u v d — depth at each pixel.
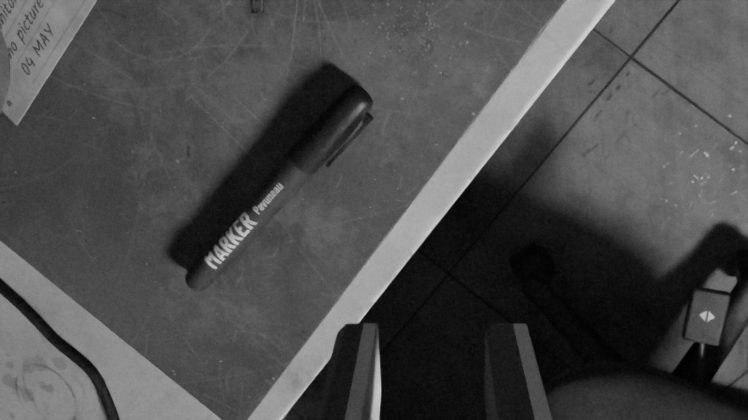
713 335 0.758
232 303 0.370
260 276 0.359
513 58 0.287
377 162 0.320
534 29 0.281
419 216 0.325
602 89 1.031
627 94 1.021
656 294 1.100
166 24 0.330
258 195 0.329
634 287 1.108
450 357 1.247
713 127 1.000
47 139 0.373
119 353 0.409
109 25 0.340
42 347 0.427
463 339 1.228
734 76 0.971
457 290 1.202
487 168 1.119
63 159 0.374
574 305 1.147
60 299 0.410
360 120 0.307
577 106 1.048
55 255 0.397
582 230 1.104
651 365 1.140
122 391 0.418
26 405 0.448
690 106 1.000
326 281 0.348
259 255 0.355
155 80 0.342
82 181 0.375
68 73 0.356
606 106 1.035
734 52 0.962
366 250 0.336
